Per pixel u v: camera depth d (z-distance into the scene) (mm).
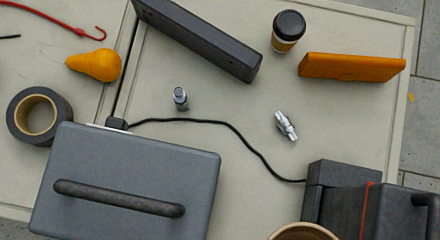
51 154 617
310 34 869
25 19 858
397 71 779
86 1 870
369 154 821
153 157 619
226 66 814
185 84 840
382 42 870
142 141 624
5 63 838
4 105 821
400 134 831
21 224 1477
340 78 831
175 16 761
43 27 856
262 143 820
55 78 834
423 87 1622
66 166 612
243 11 875
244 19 872
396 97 850
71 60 809
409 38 874
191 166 617
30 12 861
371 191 494
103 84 835
